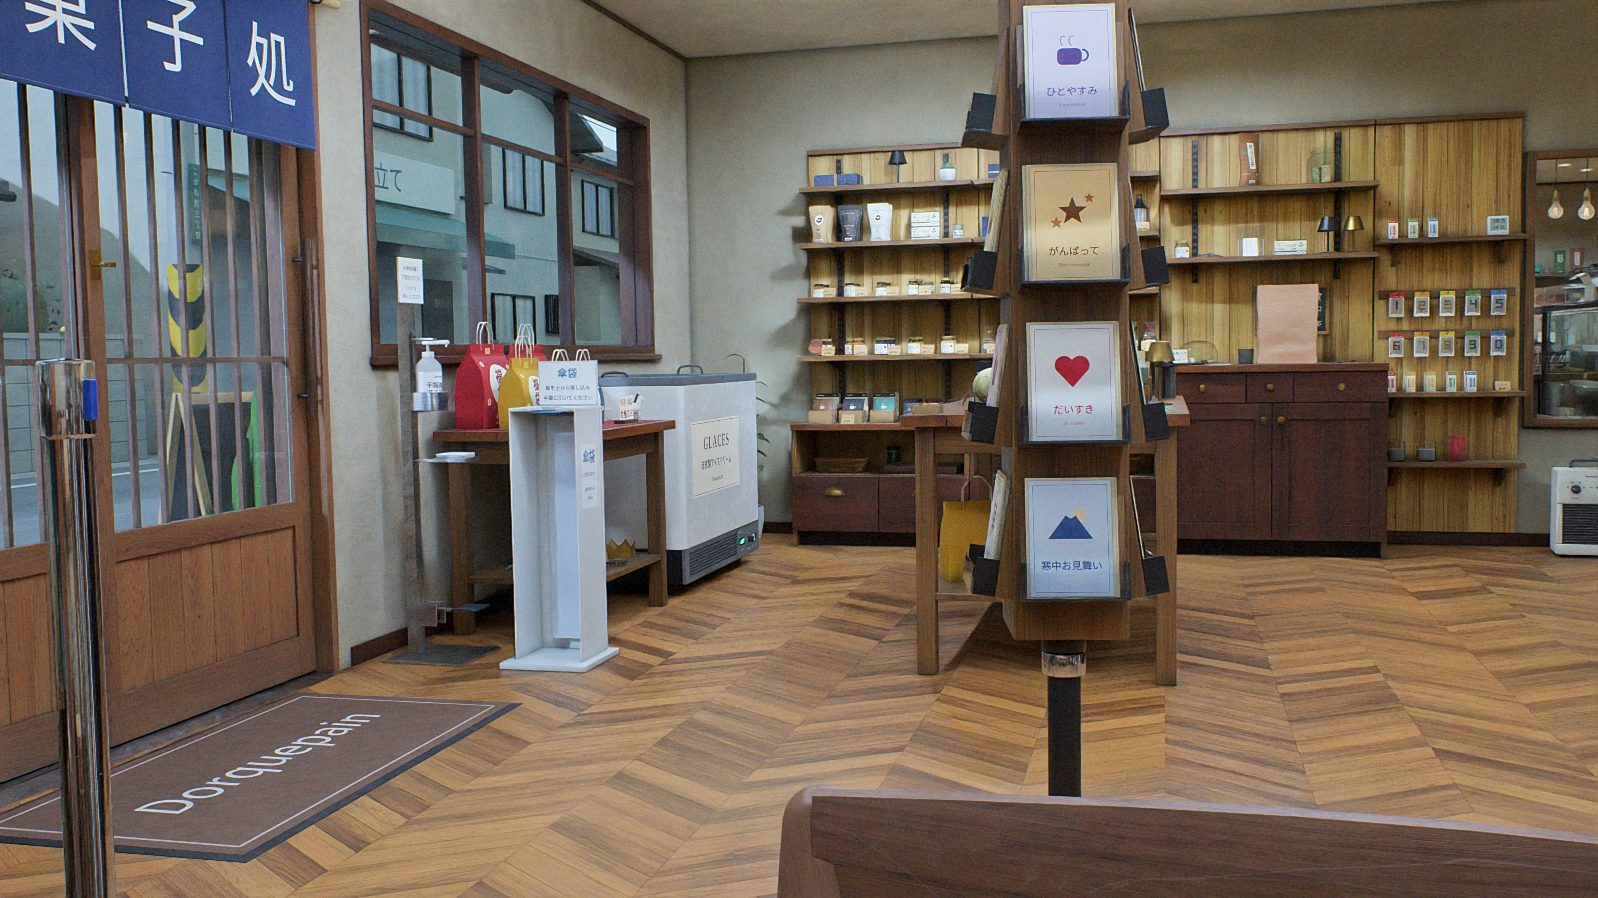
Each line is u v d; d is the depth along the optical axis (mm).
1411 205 6342
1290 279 6491
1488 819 2705
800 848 459
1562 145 6185
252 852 2625
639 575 5366
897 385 7001
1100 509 1763
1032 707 3612
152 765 3201
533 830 2733
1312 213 6448
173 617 3562
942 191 6750
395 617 4486
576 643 4343
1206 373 6144
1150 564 1784
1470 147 6264
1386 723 3403
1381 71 6356
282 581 4003
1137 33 6619
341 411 4192
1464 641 4325
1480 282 6289
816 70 7029
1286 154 6460
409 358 4308
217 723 3589
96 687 1887
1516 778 2956
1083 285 1722
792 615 4944
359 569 4285
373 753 3269
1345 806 2795
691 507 5370
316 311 4073
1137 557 1784
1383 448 5975
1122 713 3538
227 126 3581
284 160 3999
